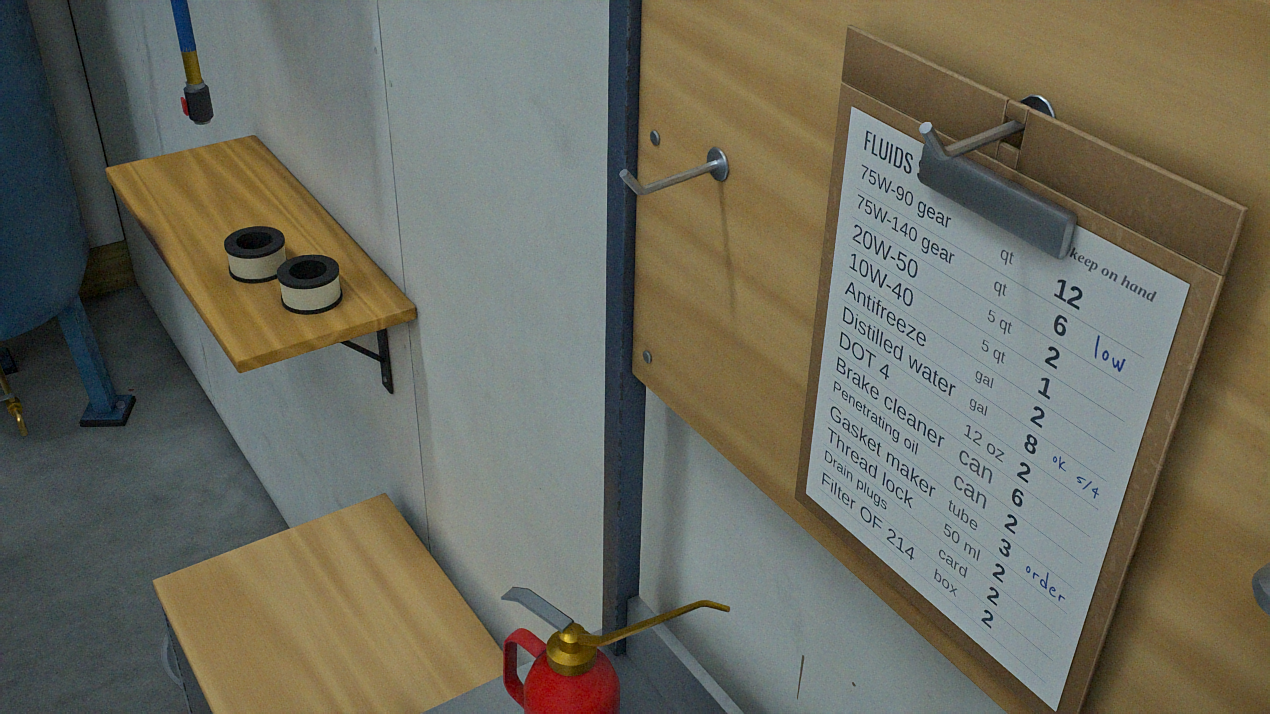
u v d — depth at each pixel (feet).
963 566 2.257
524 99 3.597
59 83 9.816
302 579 5.409
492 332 4.337
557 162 3.541
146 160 5.900
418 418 5.336
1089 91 1.770
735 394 2.819
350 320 4.819
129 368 10.000
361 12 4.471
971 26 1.917
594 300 3.606
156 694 7.342
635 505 3.497
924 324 2.140
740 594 3.398
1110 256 1.761
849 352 2.344
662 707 3.655
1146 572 1.950
